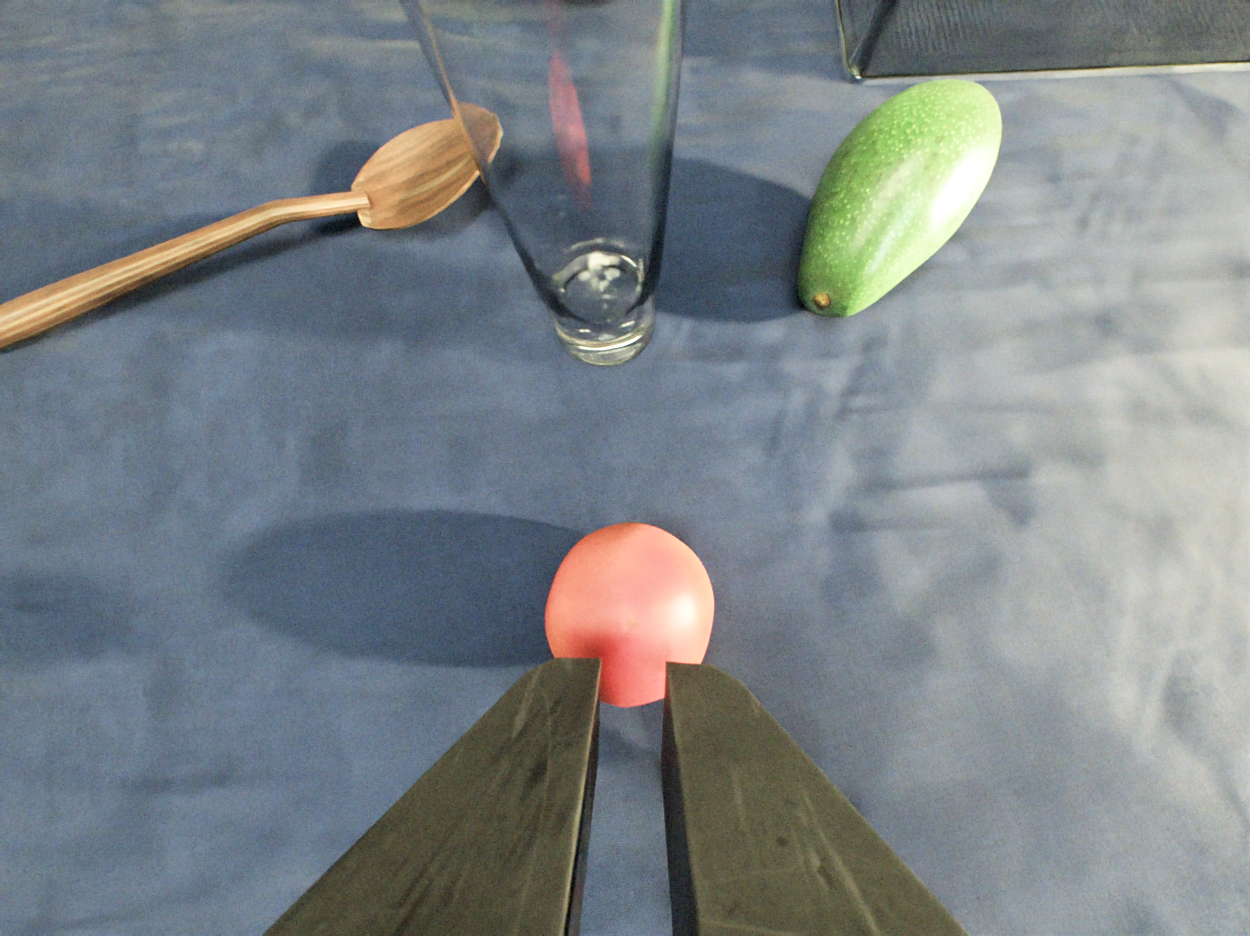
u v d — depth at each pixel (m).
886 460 0.162
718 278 0.183
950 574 0.151
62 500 0.170
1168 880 0.129
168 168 0.208
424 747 0.144
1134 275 0.176
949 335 0.173
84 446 0.175
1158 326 0.170
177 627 0.156
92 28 0.233
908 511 0.157
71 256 0.197
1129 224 0.182
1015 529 0.154
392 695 0.148
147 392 0.179
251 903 0.136
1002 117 0.197
